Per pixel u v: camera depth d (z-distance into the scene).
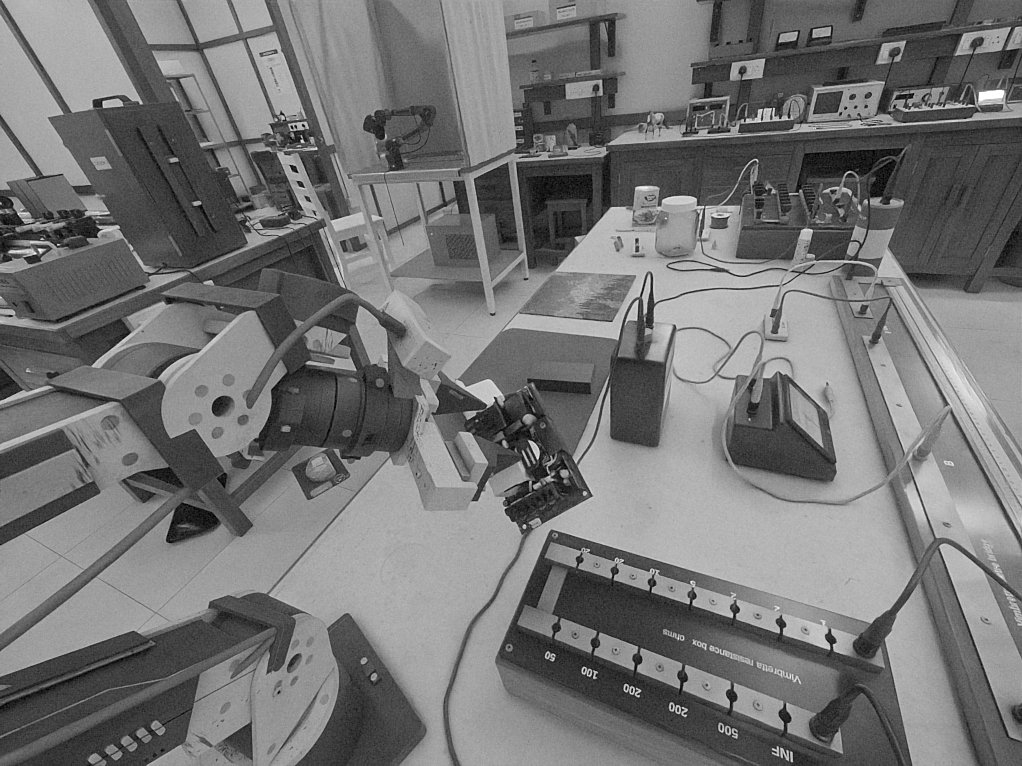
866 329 0.739
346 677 0.351
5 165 3.744
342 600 0.466
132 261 1.160
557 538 0.417
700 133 2.560
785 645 0.321
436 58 2.595
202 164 1.296
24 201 1.784
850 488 0.508
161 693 0.216
